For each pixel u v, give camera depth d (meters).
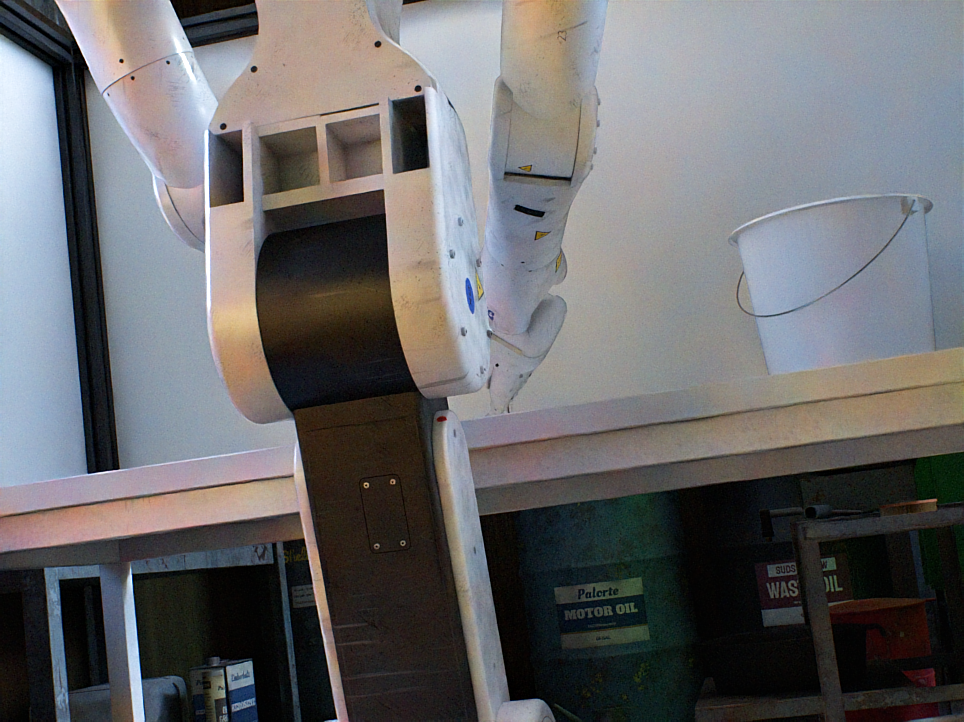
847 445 2.074
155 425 2.352
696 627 4.671
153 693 3.570
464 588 1.122
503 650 5.136
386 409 1.109
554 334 1.598
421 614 1.123
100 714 3.415
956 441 2.044
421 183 1.080
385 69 1.133
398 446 1.110
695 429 1.347
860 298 1.801
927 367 1.300
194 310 2.360
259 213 1.122
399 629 1.127
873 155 2.159
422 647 1.125
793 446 1.340
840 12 2.193
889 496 2.911
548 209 1.305
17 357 2.158
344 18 1.152
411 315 1.058
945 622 4.765
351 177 1.172
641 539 4.528
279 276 1.085
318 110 1.139
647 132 2.235
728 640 3.153
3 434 2.084
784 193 2.181
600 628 4.474
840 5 2.194
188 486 1.435
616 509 4.521
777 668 2.852
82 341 2.352
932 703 3.646
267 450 1.422
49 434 2.220
